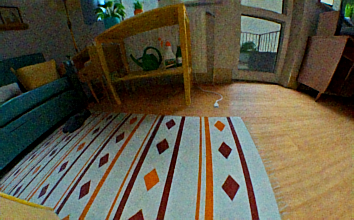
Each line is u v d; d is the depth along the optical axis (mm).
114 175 228
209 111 550
